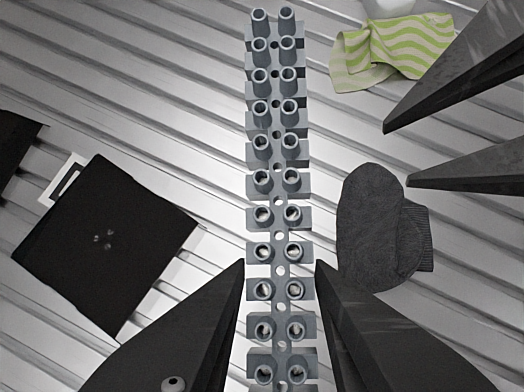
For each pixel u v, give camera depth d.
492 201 0.359
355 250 0.324
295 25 0.142
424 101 0.120
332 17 0.429
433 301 0.334
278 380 0.121
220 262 0.348
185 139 0.396
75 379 0.335
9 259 0.353
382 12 0.394
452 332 0.327
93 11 0.428
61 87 0.416
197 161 0.376
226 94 0.409
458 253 0.345
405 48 0.399
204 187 0.381
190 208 0.363
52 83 0.405
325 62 0.403
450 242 0.348
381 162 0.384
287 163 0.138
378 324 0.090
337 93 0.393
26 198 0.369
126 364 0.074
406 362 0.076
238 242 0.365
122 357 0.076
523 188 0.119
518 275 0.339
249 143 0.137
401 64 0.392
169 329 0.086
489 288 0.336
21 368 0.327
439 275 0.340
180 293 0.353
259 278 0.128
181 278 0.345
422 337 0.084
